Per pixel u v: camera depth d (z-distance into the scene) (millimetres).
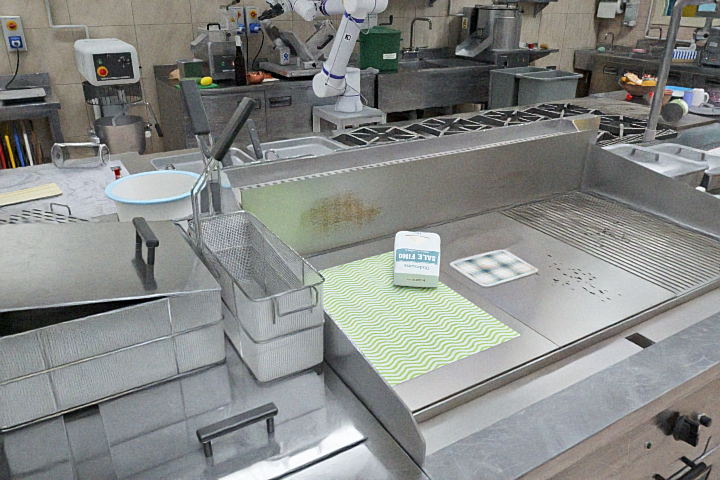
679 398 979
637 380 968
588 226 1599
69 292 796
